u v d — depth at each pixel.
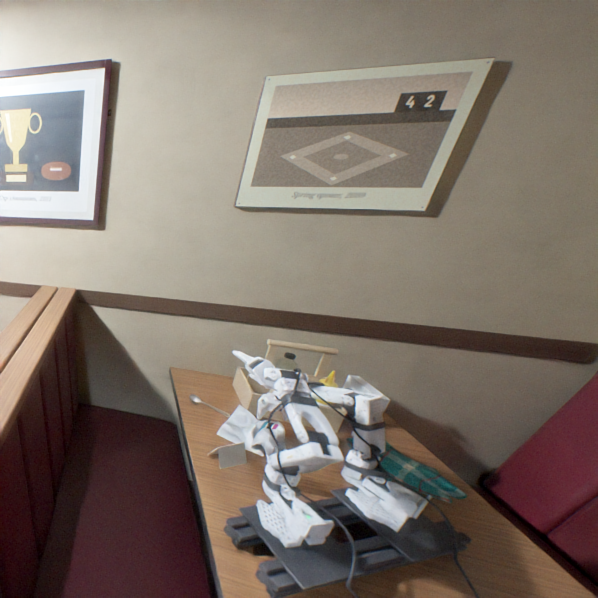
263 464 0.832
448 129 0.805
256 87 0.906
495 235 0.859
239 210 1.024
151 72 0.970
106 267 1.228
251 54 0.885
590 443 0.851
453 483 0.782
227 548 0.637
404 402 1.069
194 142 0.998
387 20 0.786
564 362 0.906
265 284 1.076
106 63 0.982
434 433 1.073
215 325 1.175
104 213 1.160
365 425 0.661
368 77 0.818
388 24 0.787
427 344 0.992
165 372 1.305
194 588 0.786
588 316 0.857
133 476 1.089
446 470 0.819
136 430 1.295
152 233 1.132
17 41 1.054
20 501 0.662
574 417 0.888
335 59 0.837
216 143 0.981
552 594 0.569
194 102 0.963
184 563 0.838
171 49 0.936
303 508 0.605
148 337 1.274
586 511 0.832
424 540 0.614
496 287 0.895
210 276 1.121
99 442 1.232
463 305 0.932
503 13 0.727
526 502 0.941
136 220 1.133
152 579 0.803
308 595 0.564
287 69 0.873
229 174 0.999
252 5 0.851
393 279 0.962
